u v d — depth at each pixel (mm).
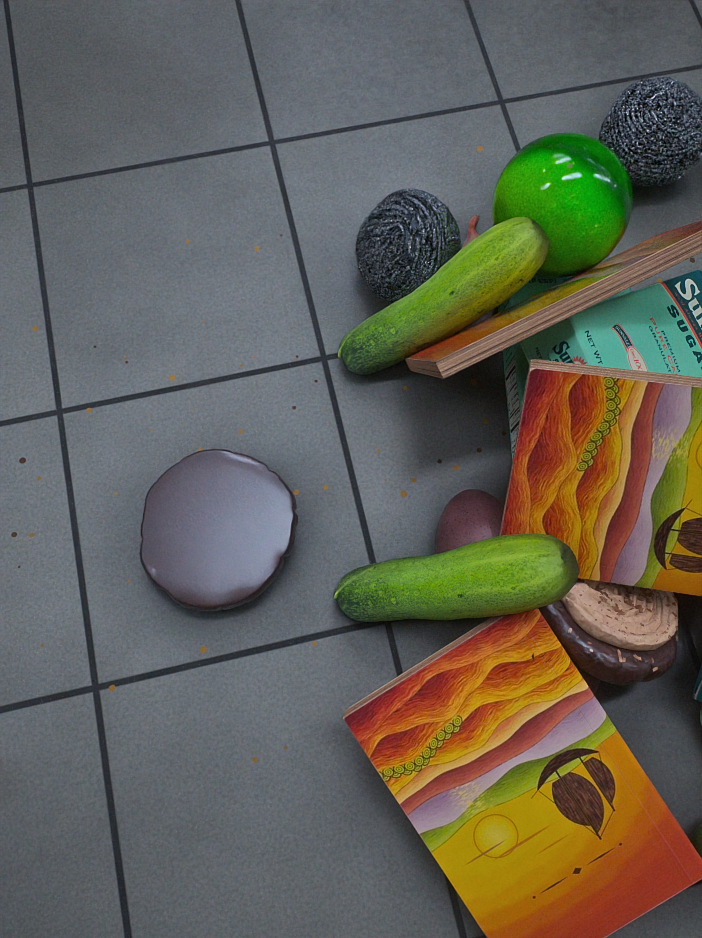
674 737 489
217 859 463
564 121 626
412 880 462
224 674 495
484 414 550
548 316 398
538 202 459
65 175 602
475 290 468
